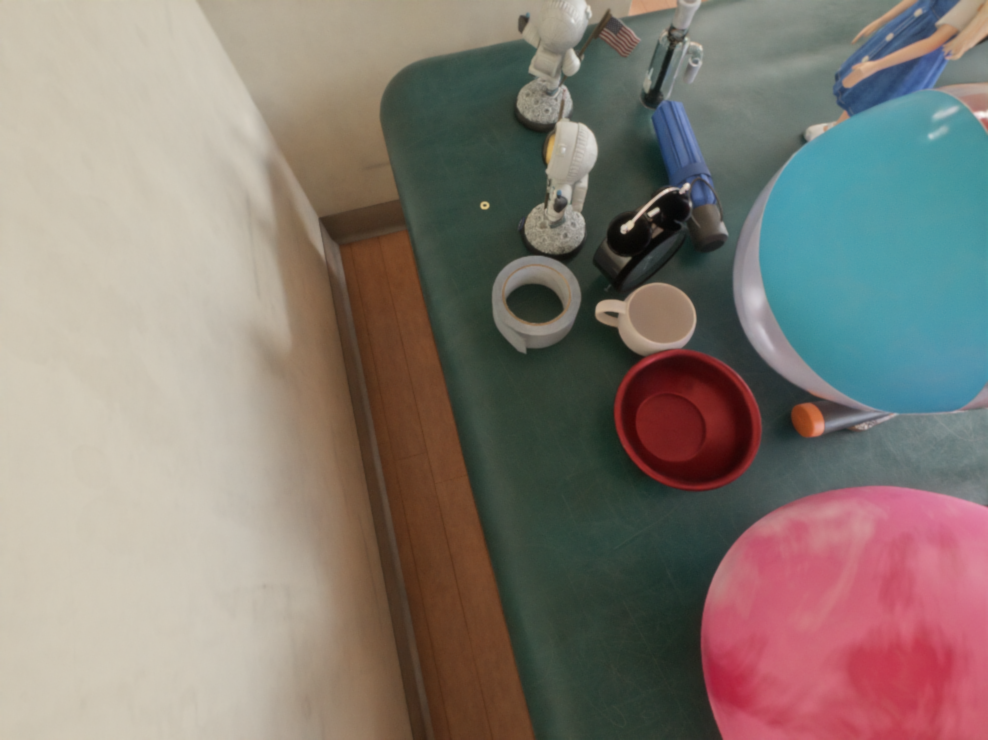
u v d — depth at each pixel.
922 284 0.370
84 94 0.380
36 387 0.268
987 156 0.348
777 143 0.726
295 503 0.586
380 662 0.757
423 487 1.062
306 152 0.988
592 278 0.656
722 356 0.618
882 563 0.313
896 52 0.534
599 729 0.489
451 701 0.930
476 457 0.590
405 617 0.970
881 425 0.588
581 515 0.554
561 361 0.616
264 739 0.397
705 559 0.538
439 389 1.135
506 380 0.608
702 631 0.421
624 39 0.614
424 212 0.699
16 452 0.247
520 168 0.717
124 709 0.271
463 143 0.733
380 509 1.013
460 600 0.988
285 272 0.791
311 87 0.863
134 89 0.460
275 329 0.674
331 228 1.216
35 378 0.269
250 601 0.430
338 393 0.931
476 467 0.588
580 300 0.594
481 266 0.663
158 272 0.419
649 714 0.492
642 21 0.813
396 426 1.107
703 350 0.621
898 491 0.376
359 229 1.248
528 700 0.518
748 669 0.341
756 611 0.351
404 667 0.876
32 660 0.228
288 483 0.581
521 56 0.790
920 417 0.591
